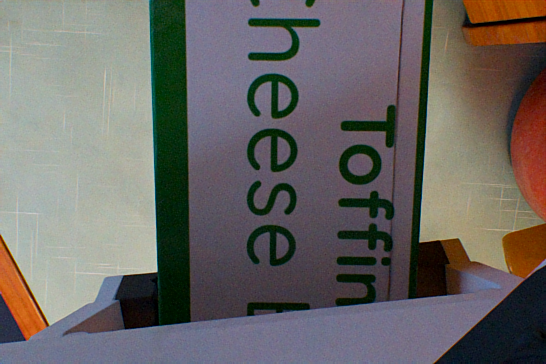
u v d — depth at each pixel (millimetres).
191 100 190
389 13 184
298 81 189
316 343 167
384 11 184
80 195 604
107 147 597
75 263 615
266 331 174
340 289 201
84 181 602
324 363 161
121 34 579
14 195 602
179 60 187
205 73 188
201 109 190
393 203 196
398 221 197
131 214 609
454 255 216
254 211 197
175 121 191
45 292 620
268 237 198
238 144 193
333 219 197
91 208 606
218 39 186
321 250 199
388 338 166
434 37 587
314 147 192
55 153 596
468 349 68
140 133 595
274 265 200
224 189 195
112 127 594
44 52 580
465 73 594
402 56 187
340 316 175
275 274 201
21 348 180
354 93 189
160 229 198
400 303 179
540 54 593
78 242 612
